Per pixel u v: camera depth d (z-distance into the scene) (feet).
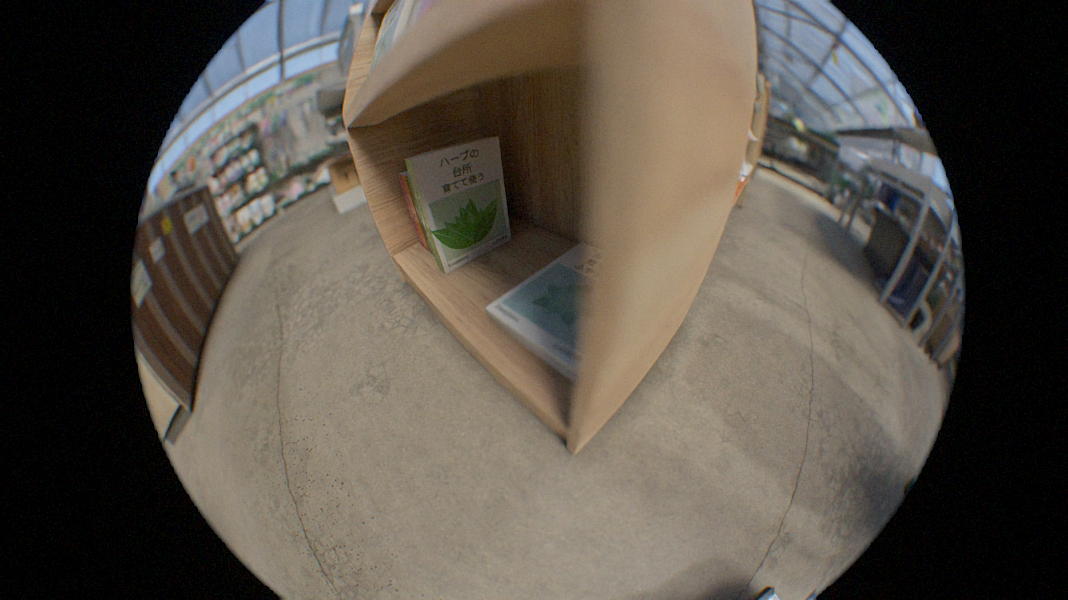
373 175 1.470
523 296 1.352
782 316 1.653
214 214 2.103
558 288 1.390
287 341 1.588
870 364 1.010
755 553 0.429
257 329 1.674
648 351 0.807
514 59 0.326
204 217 1.626
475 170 1.437
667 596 0.399
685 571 0.502
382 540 0.628
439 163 1.241
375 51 0.739
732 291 1.922
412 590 0.417
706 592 0.341
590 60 0.298
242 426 0.813
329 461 0.911
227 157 2.735
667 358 1.489
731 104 0.316
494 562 0.646
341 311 1.892
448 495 0.909
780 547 0.373
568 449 1.089
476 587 0.515
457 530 0.766
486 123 1.835
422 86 0.485
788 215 3.521
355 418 1.172
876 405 0.693
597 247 0.284
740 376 1.316
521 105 1.489
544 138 1.559
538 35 0.220
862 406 0.783
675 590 0.419
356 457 0.981
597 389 0.487
